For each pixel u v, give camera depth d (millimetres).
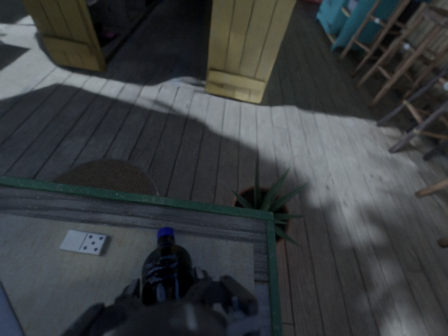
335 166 1481
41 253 256
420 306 1008
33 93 1376
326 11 3037
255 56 1411
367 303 972
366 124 1879
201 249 293
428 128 1960
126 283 254
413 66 2218
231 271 283
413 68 2205
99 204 306
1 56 1535
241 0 1168
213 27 1292
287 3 1160
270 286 275
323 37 3060
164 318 92
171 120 1458
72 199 303
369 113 2005
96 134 1269
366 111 2017
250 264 293
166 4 2720
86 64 1547
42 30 1365
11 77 1425
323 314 912
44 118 1270
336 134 1710
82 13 1315
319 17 3245
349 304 956
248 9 1199
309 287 968
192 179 1202
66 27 1346
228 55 1422
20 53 1597
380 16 2426
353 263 1076
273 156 1430
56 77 1508
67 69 1583
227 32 1307
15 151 1107
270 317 260
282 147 1500
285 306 904
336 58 2672
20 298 228
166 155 1270
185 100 1617
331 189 1347
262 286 280
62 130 1242
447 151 1789
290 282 967
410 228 1275
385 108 2121
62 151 1157
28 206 287
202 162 1288
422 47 1637
